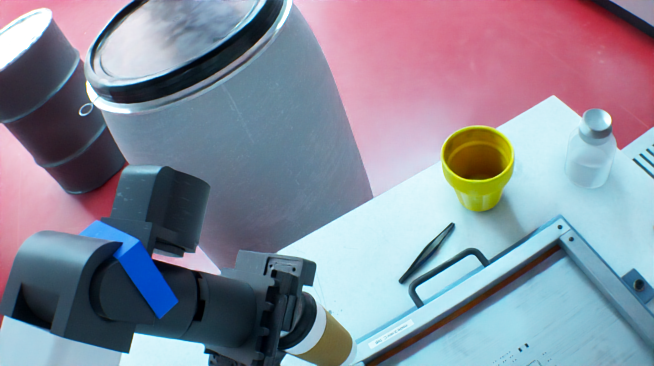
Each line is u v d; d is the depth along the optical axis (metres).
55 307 0.247
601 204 0.675
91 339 0.250
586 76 1.849
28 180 2.319
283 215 1.033
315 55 0.969
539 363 0.528
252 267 0.443
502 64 2.000
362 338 0.620
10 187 2.328
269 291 0.384
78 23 3.436
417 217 0.741
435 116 1.901
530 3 2.227
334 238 0.752
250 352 0.373
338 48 2.326
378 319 0.653
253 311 0.381
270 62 0.852
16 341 0.238
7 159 2.510
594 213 0.669
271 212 1.012
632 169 0.696
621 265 0.609
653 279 0.583
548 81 1.879
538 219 0.687
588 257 0.575
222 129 0.845
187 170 0.888
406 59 2.158
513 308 0.579
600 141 0.630
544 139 0.774
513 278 0.604
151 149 0.864
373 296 0.676
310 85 0.941
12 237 2.072
